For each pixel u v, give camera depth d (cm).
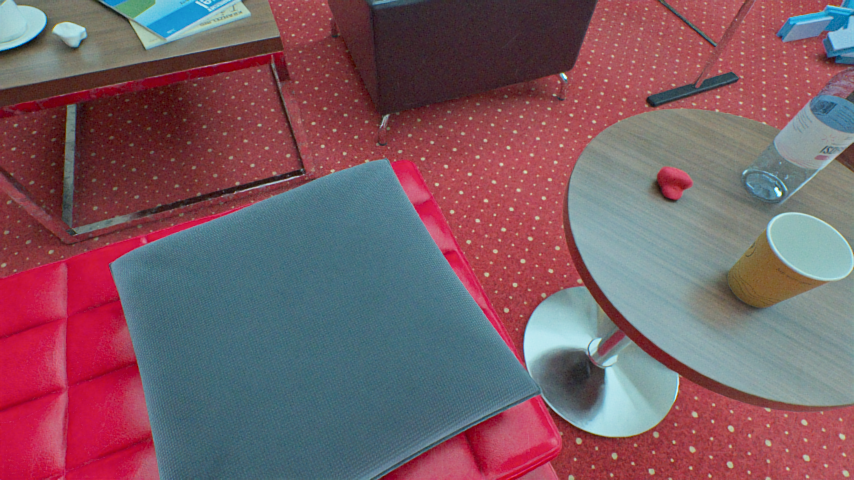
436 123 140.2
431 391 43.7
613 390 95.5
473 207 122.9
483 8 109.0
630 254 54.9
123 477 48.7
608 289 52.2
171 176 125.7
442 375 44.4
